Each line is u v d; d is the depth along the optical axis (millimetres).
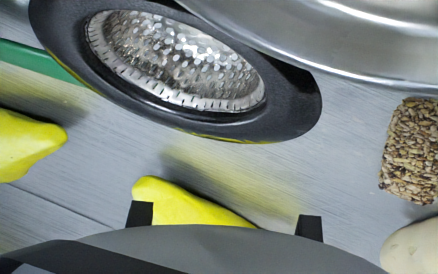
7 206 648
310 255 169
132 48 401
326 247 175
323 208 517
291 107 369
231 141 415
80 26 373
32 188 647
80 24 371
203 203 545
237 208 558
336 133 441
